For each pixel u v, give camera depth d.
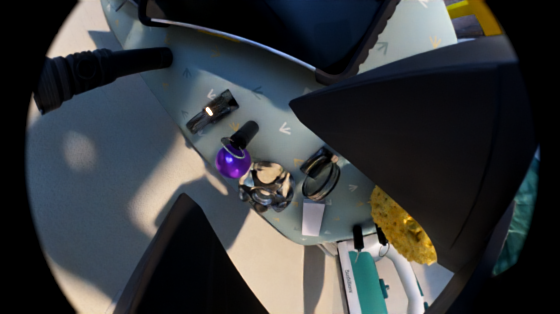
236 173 0.162
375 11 0.063
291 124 0.159
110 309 0.054
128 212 0.121
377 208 0.121
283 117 0.157
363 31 0.073
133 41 0.123
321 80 0.097
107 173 0.113
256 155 0.192
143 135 0.167
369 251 0.265
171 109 0.177
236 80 0.142
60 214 0.056
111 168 0.119
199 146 0.204
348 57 0.086
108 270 0.076
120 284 0.078
